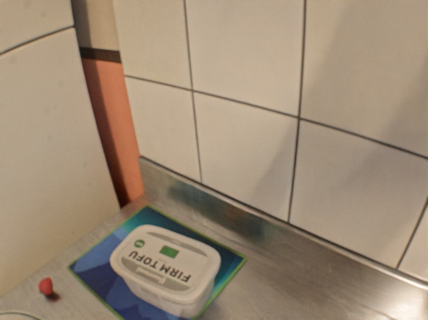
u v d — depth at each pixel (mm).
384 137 270
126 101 527
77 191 559
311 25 264
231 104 371
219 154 428
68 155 521
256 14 293
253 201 430
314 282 417
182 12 348
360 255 353
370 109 267
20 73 403
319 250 381
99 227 530
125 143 598
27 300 397
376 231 322
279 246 427
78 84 494
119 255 396
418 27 204
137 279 362
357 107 274
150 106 475
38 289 416
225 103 377
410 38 213
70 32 447
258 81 332
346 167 312
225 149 415
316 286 411
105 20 459
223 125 397
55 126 483
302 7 261
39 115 453
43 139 472
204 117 412
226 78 357
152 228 433
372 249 337
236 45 326
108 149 660
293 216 394
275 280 426
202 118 415
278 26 285
